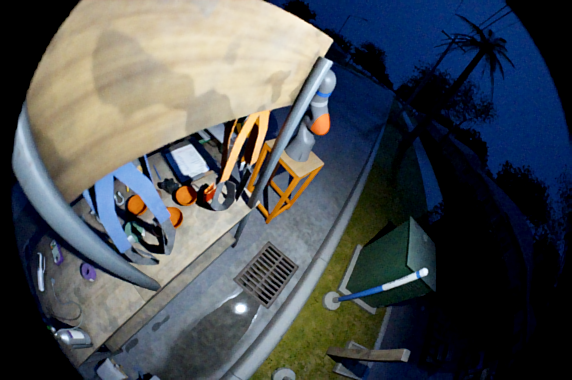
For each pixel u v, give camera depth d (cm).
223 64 23.9
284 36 28.4
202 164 105.9
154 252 63.1
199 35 15.9
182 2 9.5
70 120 6.8
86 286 30.2
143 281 38.4
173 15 10.3
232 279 146.2
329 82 90.3
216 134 161.4
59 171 7.4
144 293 49.4
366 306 158.8
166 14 9.5
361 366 108.6
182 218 76.4
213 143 225.7
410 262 110.8
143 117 18.3
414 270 107.3
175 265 65.2
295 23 26.8
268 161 76.8
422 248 129.8
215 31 17.2
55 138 5.3
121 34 6.7
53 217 6.0
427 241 141.6
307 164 155.0
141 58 11.7
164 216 46.2
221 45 20.3
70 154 8.8
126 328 56.4
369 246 192.4
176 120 24.7
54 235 24.9
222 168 67.8
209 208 91.4
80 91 6.4
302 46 35.4
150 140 22.2
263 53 28.8
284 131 65.0
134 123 17.4
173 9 9.5
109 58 7.6
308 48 37.8
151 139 22.3
